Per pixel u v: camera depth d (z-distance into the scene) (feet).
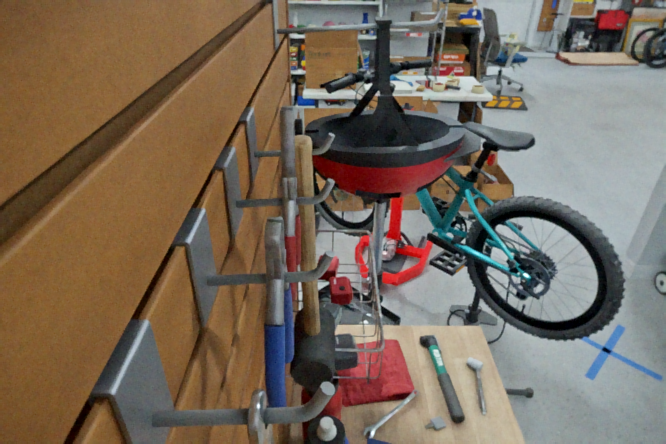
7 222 0.443
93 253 0.510
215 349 1.060
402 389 3.293
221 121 1.092
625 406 6.687
